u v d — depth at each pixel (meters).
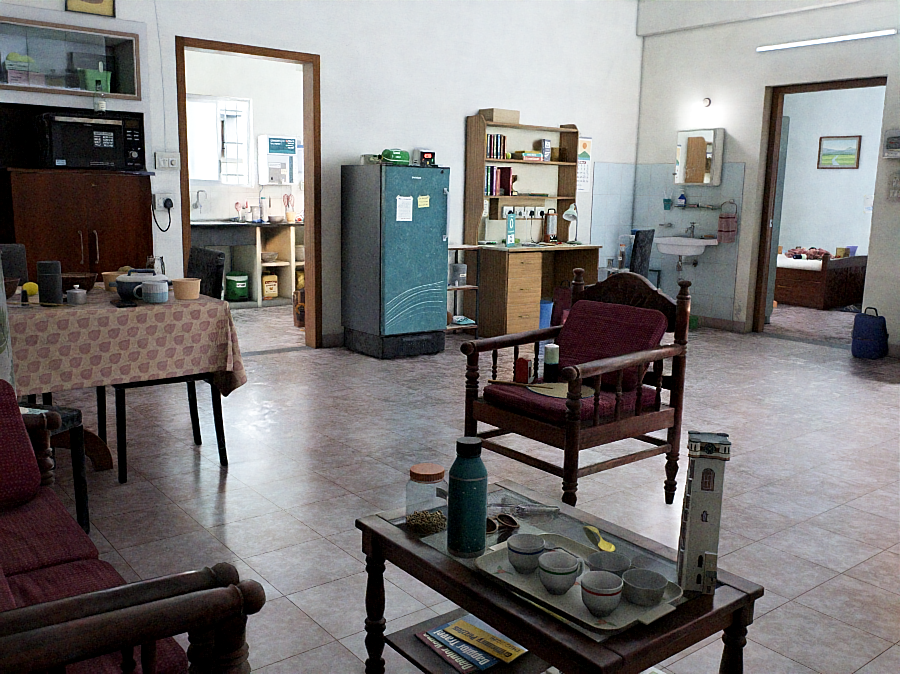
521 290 6.719
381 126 6.326
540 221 7.490
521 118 7.186
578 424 2.812
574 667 1.427
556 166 7.509
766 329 7.657
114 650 1.084
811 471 3.686
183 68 5.338
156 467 3.555
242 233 8.149
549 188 7.497
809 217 10.659
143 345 3.086
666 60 7.802
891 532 3.026
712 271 7.614
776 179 7.284
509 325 6.696
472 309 6.986
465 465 1.698
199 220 8.454
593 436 2.894
